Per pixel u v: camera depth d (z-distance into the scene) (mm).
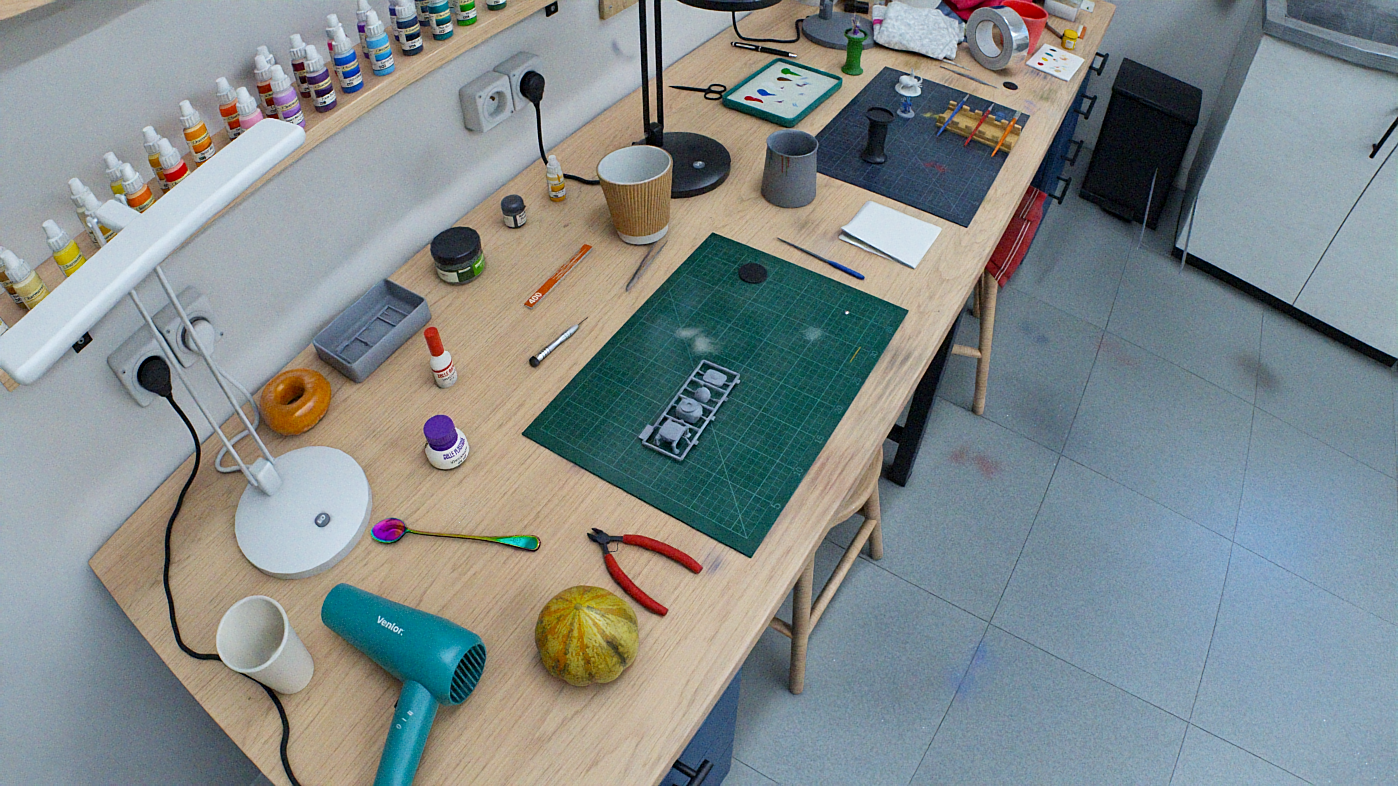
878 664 1508
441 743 693
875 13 1544
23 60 548
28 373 424
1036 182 1906
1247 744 1326
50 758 842
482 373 980
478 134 1143
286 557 792
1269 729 1340
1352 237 1777
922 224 1149
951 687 1469
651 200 1058
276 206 888
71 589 803
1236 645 1468
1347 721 1331
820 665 1512
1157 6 2146
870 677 1492
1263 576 1568
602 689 730
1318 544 1608
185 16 661
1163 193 2256
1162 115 2085
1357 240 1773
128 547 818
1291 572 1568
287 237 924
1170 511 1696
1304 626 1477
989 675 1480
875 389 954
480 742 695
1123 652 1487
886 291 1061
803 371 969
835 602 1596
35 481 716
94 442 774
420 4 861
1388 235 1709
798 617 1321
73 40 575
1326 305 1951
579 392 954
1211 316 2112
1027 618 1553
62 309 454
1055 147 1808
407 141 1029
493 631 767
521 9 919
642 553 822
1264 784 1270
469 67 1060
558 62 1217
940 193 1198
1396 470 1736
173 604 770
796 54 1502
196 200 522
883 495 1755
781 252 1112
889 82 1427
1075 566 1622
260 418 942
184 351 811
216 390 919
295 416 900
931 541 1678
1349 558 1577
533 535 831
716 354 989
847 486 868
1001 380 1959
